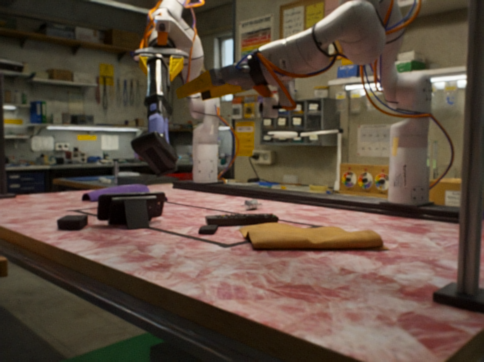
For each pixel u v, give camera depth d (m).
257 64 0.826
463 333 0.464
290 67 0.803
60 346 2.383
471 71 0.532
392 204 1.191
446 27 2.059
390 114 1.118
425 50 2.132
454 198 1.688
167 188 1.869
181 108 6.701
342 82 2.205
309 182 2.651
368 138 2.363
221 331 0.532
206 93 0.961
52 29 5.336
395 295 0.578
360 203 1.263
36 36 5.246
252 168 2.976
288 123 2.682
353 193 2.237
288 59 0.798
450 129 2.068
